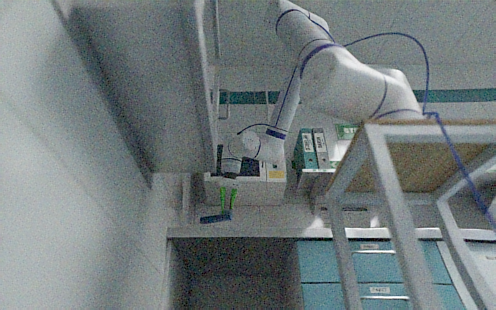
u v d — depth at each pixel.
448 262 1.173
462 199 2.017
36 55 0.439
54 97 0.481
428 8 2.343
